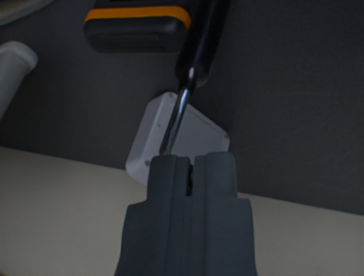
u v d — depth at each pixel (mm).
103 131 529
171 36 291
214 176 152
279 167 501
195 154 449
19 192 577
